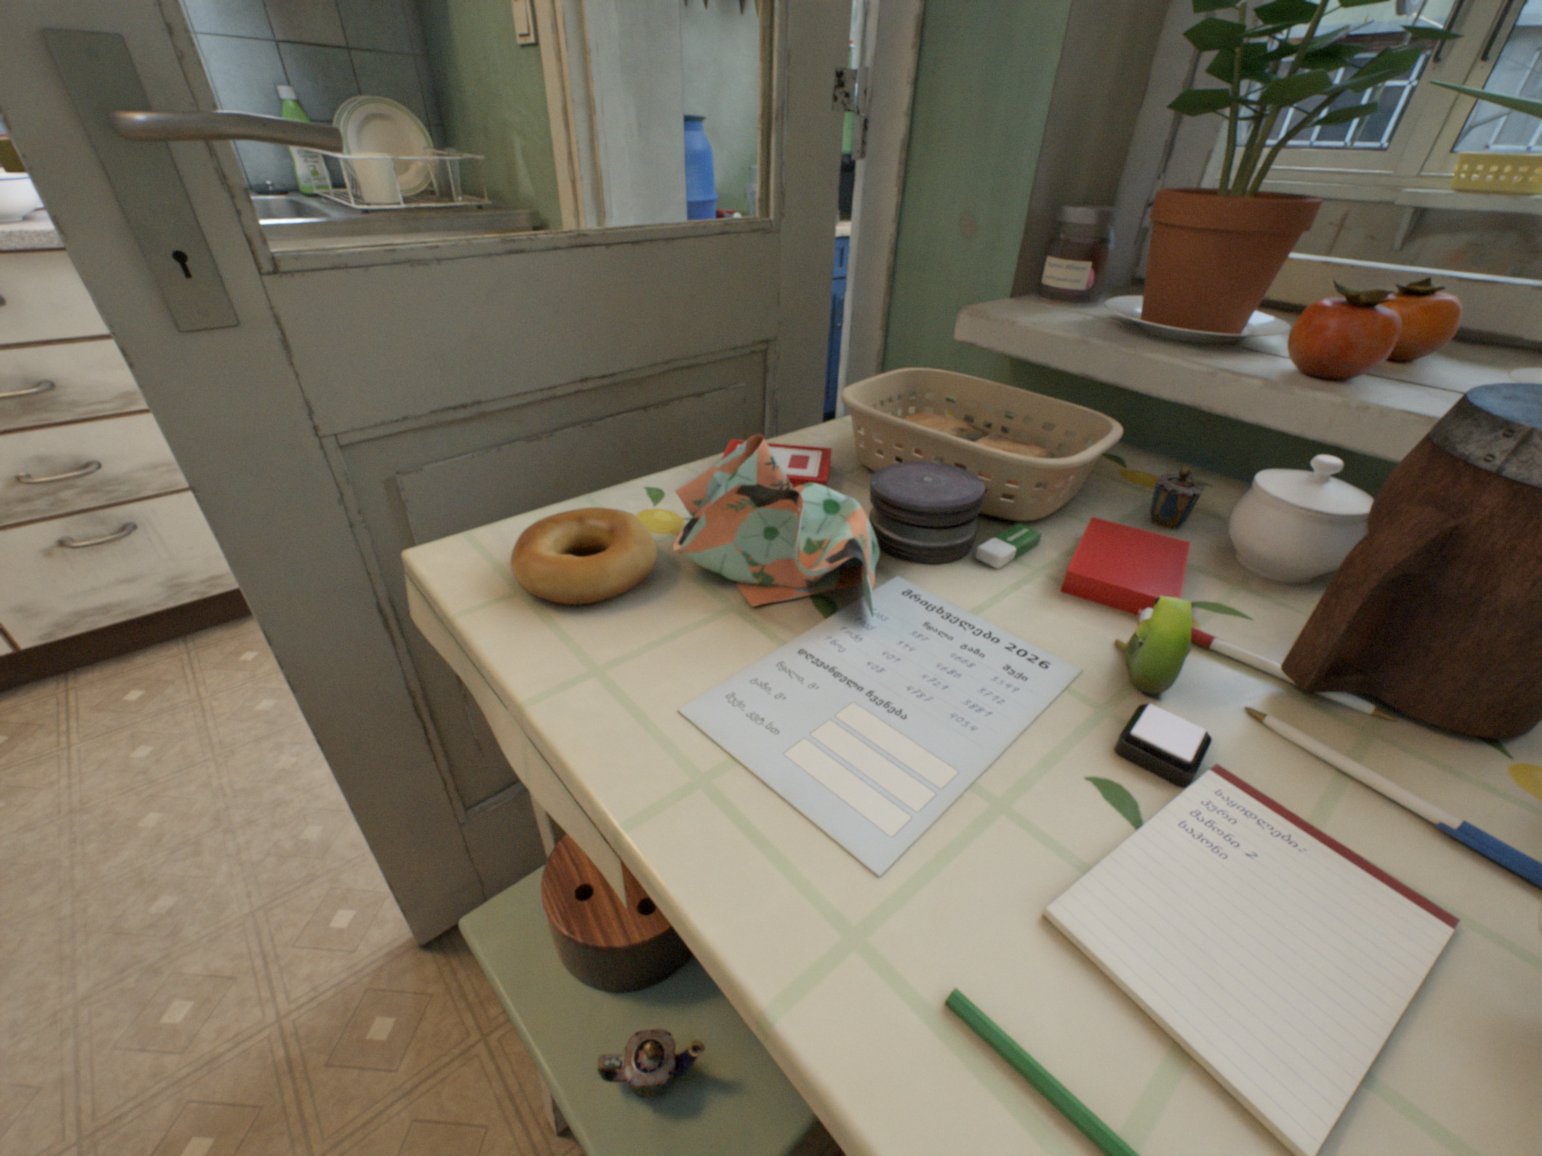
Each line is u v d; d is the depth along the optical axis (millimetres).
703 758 371
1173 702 420
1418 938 294
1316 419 565
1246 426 690
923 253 899
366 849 1146
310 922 1041
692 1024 542
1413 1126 243
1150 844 328
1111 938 288
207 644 1565
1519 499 335
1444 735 404
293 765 1287
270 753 1308
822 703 408
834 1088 245
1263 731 401
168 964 985
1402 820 352
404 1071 884
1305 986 275
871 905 304
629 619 471
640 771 362
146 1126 831
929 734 390
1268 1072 249
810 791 354
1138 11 750
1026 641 463
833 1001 270
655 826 334
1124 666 447
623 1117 490
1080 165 805
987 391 711
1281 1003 269
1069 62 713
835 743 382
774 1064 521
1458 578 359
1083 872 321
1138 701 419
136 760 1285
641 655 440
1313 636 406
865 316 995
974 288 862
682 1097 501
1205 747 374
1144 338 686
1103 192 863
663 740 381
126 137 447
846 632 465
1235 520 545
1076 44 708
